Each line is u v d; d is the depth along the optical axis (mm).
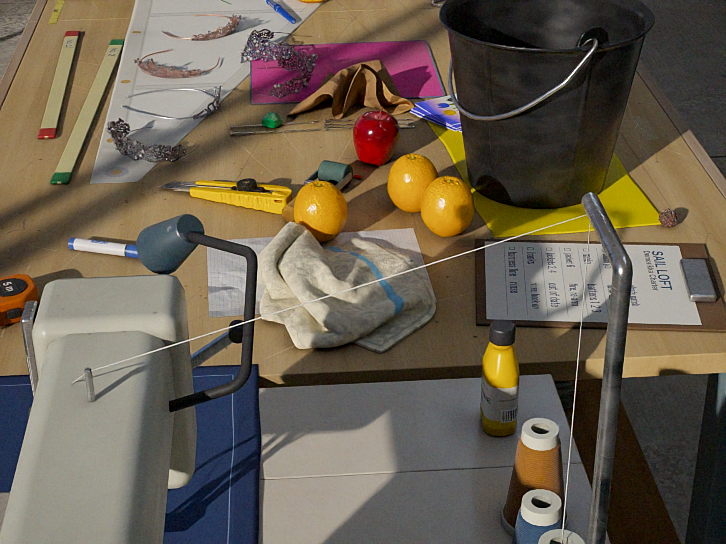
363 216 1954
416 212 1953
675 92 4482
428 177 1915
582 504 1377
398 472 1428
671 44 4891
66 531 917
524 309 1709
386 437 1481
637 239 1881
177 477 1223
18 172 2101
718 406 1738
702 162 2105
